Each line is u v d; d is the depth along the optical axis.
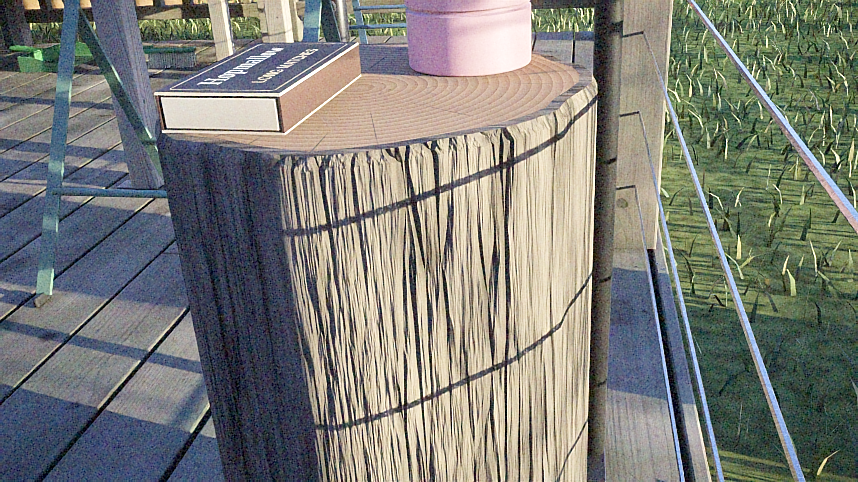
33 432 0.869
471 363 0.411
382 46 0.555
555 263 0.421
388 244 0.368
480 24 0.449
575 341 0.477
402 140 0.361
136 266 1.233
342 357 0.388
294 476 0.435
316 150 0.355
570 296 0.456
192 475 0.792
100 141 1.845
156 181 1.526
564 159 0.405
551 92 0.422
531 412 0.445
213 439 0.841
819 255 1.197
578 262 0.457
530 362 0.431
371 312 0.380
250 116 0.379
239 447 0.453
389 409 0.404
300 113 0.395
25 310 1.123
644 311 1.028
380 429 0.408
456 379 0.411
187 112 0.386
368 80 0.468
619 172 1.146
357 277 0.371
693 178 0.574
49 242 1.143
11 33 2.905
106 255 1.275
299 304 0.380
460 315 0.397
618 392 0.876
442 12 0.451
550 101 0.406
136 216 1.418
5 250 1.314
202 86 0.391
